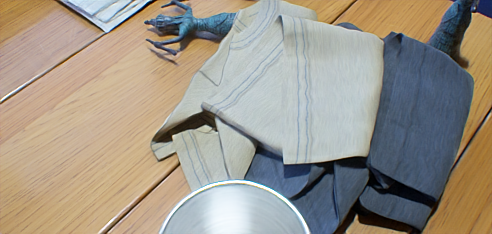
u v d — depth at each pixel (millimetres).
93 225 305
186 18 409
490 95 370
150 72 392
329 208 292
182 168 329
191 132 344
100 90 380
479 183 320
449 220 303
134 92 378
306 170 306
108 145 345
